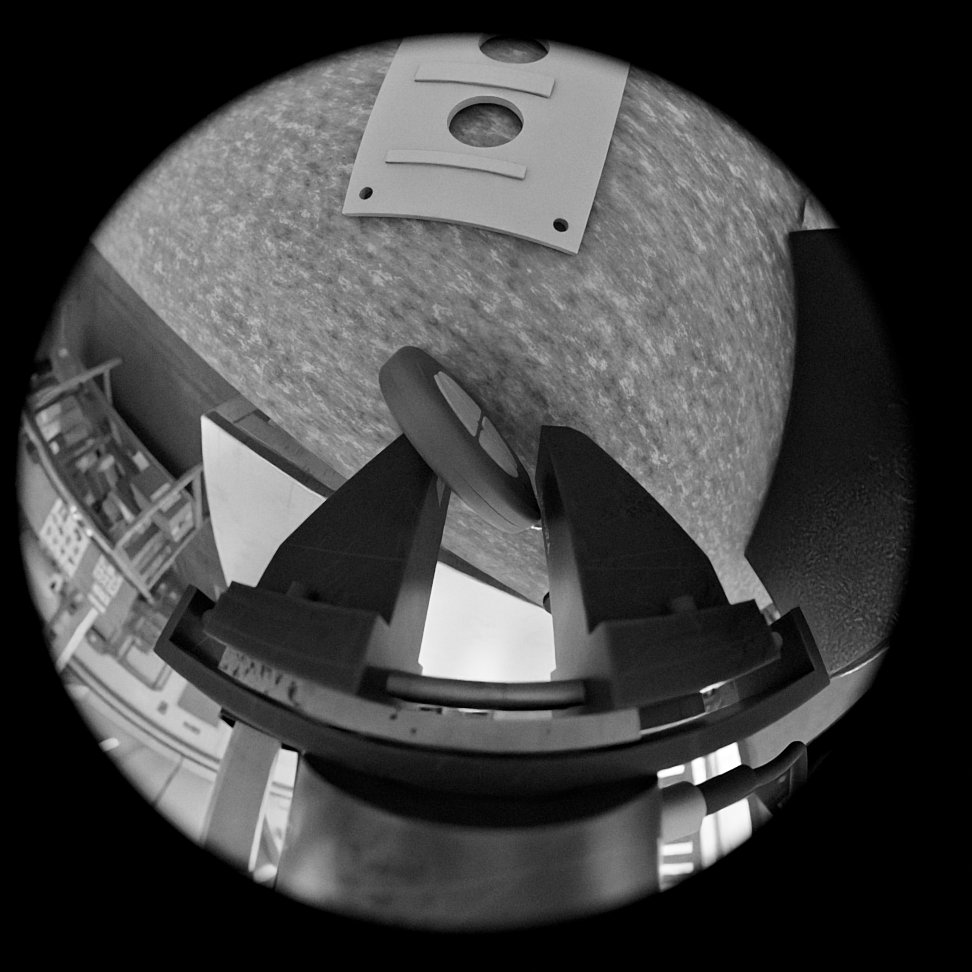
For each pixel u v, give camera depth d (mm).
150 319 661
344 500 66
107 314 559
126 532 597
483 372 89
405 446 84
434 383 67
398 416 66
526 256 64
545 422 97
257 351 86
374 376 92
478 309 76
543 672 415
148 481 970
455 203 51
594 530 54
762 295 50
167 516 999
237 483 212
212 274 64
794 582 74
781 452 82
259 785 104
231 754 111
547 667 396
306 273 69
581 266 64
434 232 62
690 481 103
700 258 52
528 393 91
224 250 58
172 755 1393
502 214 53
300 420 105
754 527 114
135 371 828
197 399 946
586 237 58
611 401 89
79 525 528
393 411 66
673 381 80
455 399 73
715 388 77
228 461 197
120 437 937
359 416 102
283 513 227
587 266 63
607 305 70
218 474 209
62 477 353
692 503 110
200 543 1809
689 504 110
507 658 374
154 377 862
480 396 94
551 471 75
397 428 104
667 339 72
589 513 58
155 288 60
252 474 203
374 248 65
